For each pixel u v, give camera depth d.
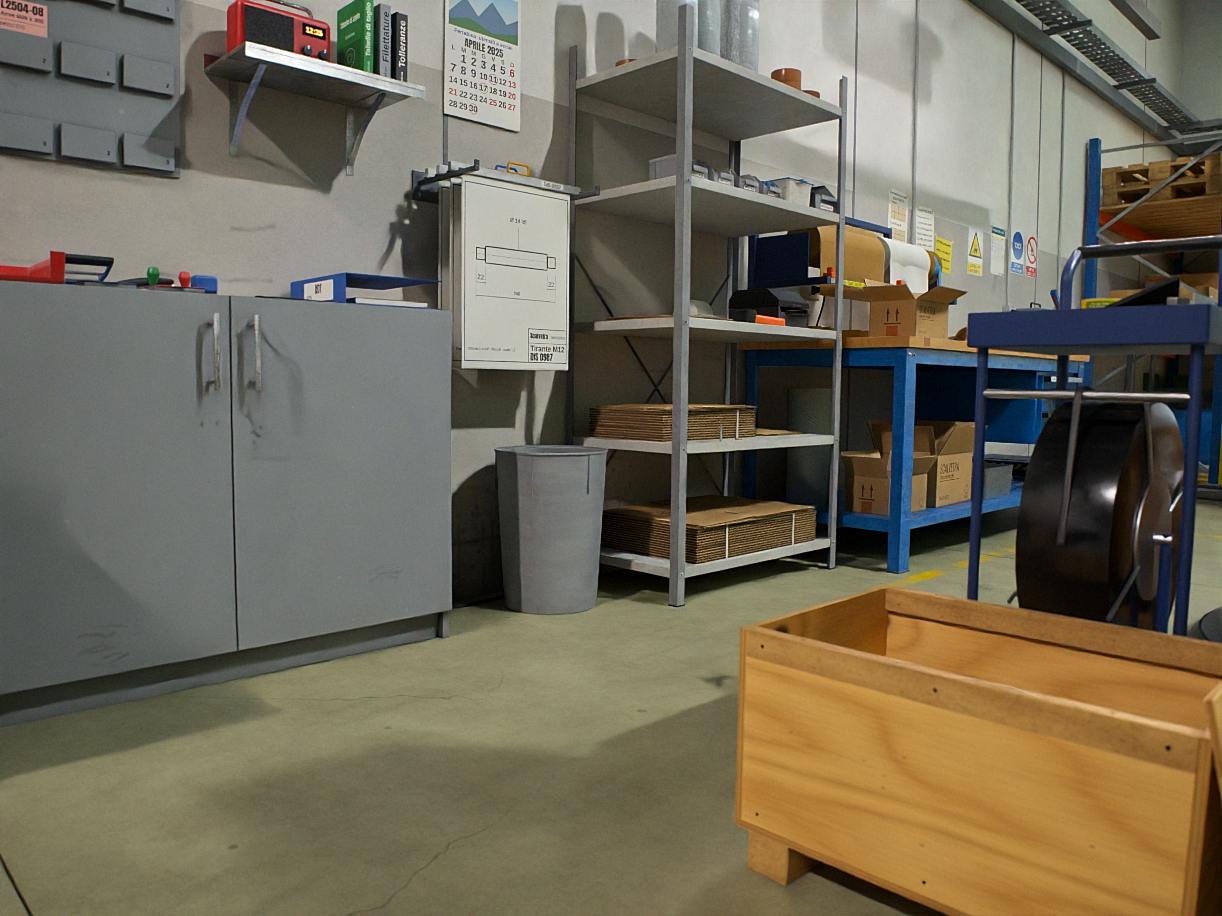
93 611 1.868
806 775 1.243
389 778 1.618
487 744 1.782
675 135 3.558
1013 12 5.558
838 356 3.480
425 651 2.397
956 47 5.170
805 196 3.309
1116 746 0.954
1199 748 0.896
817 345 3.638
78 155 2.094
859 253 3.880
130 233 2.209
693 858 1.355
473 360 2.725
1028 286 6.094
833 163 4.344
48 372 1.781
